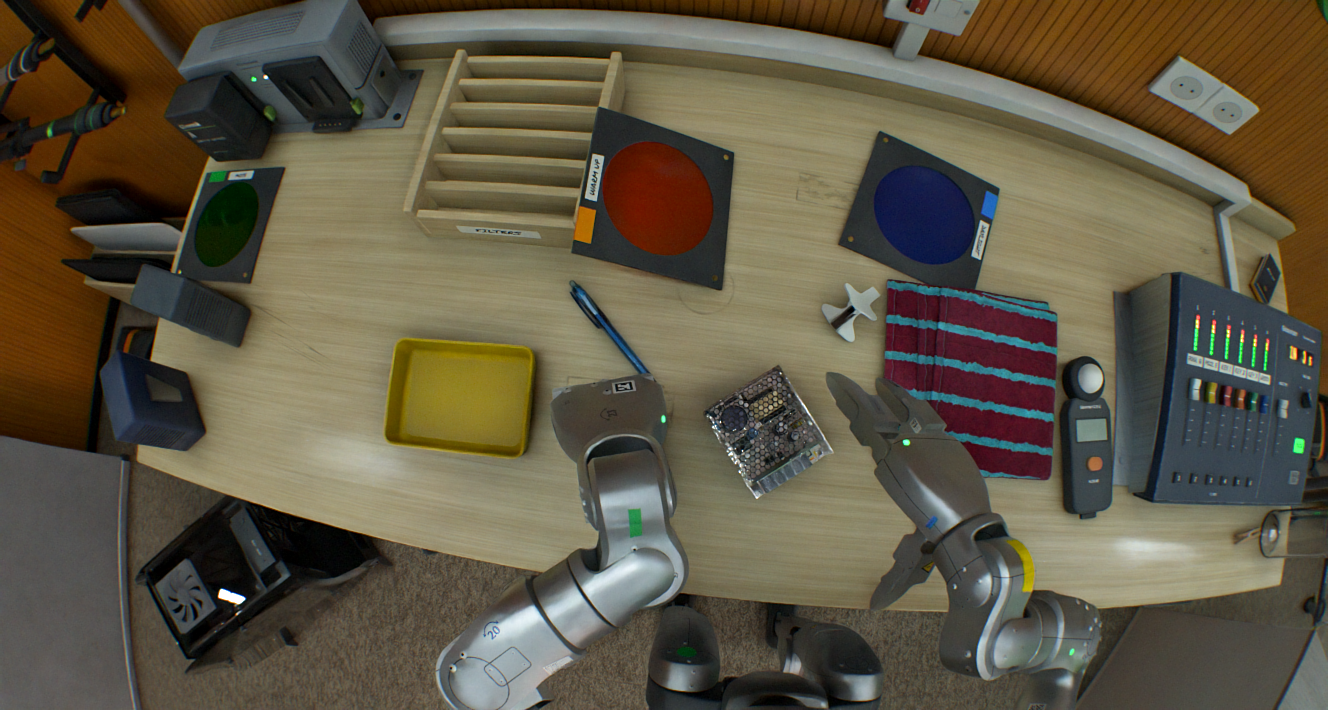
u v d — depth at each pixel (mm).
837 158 707
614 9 666
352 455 648
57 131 587
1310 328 570
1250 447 584
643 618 1481
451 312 675
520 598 401
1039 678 458
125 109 609
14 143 555
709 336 671
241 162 712
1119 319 675
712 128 712
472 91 672
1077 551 632
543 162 639
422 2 650
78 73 574
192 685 1404
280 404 657
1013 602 387
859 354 669
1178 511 638
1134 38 497
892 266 681
